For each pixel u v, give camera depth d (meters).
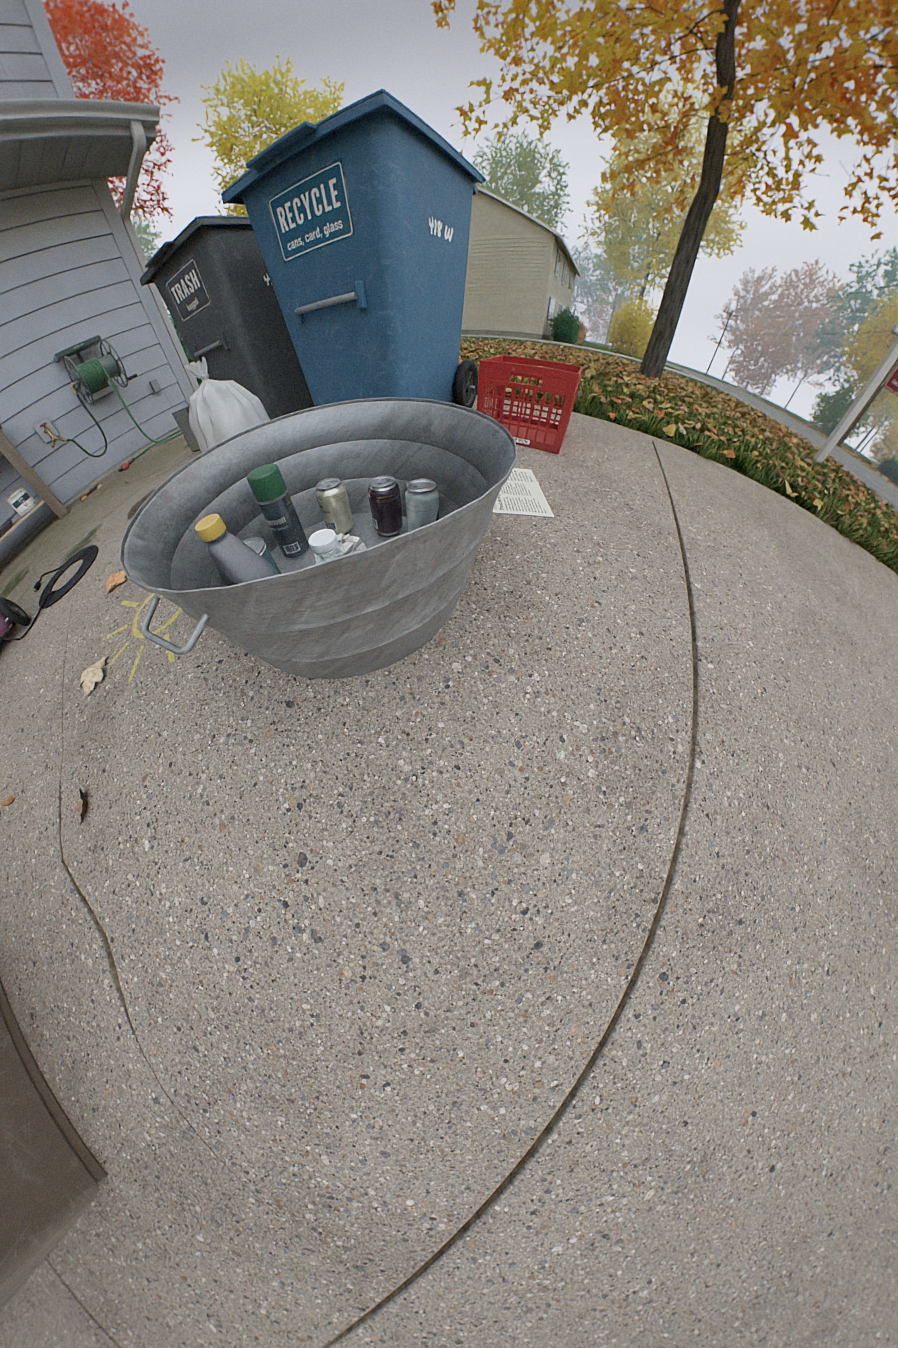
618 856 0.261
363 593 0.240
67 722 0.423
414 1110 0.123
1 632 0.573
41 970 0.163
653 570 0.501
